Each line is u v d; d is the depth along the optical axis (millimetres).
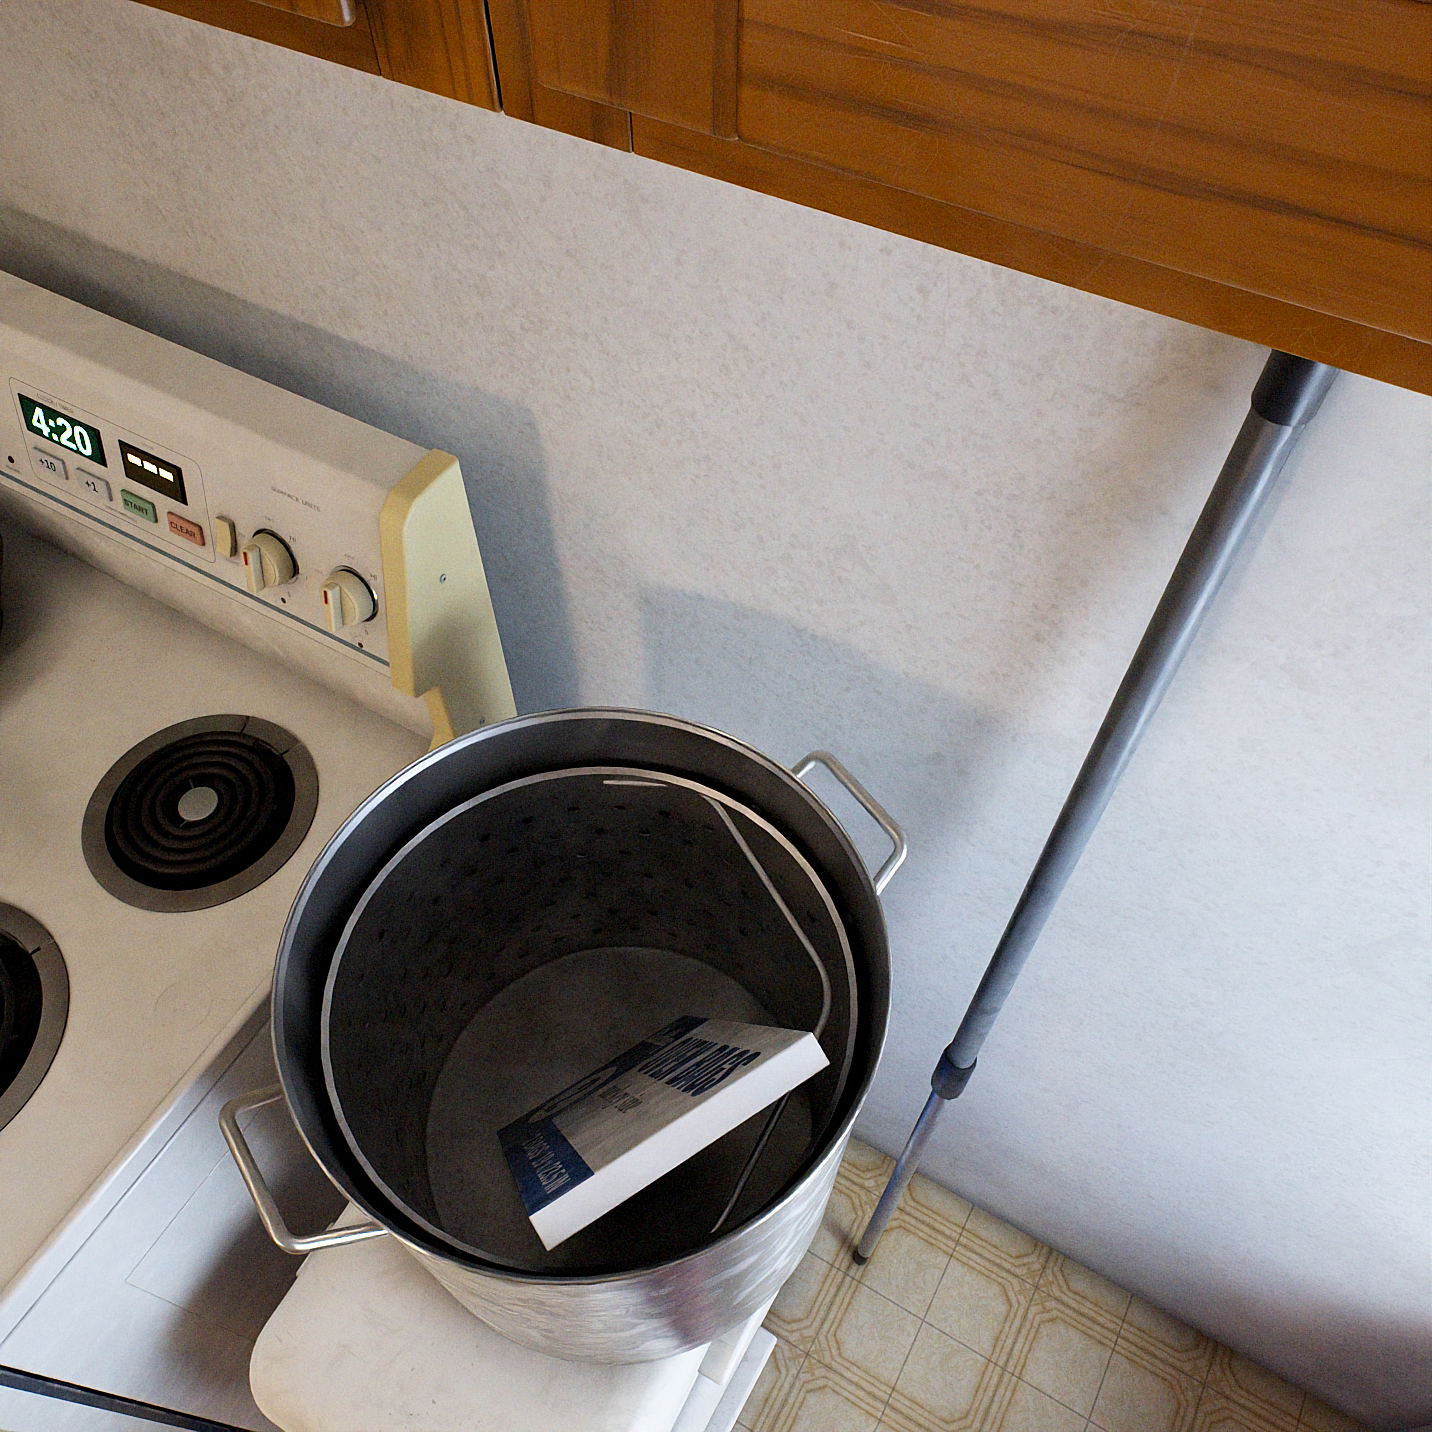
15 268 1153
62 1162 851
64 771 1044
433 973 969
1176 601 652
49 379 943
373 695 1047
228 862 1030
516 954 1068
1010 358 648
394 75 322
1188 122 209
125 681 1100
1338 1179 1115
